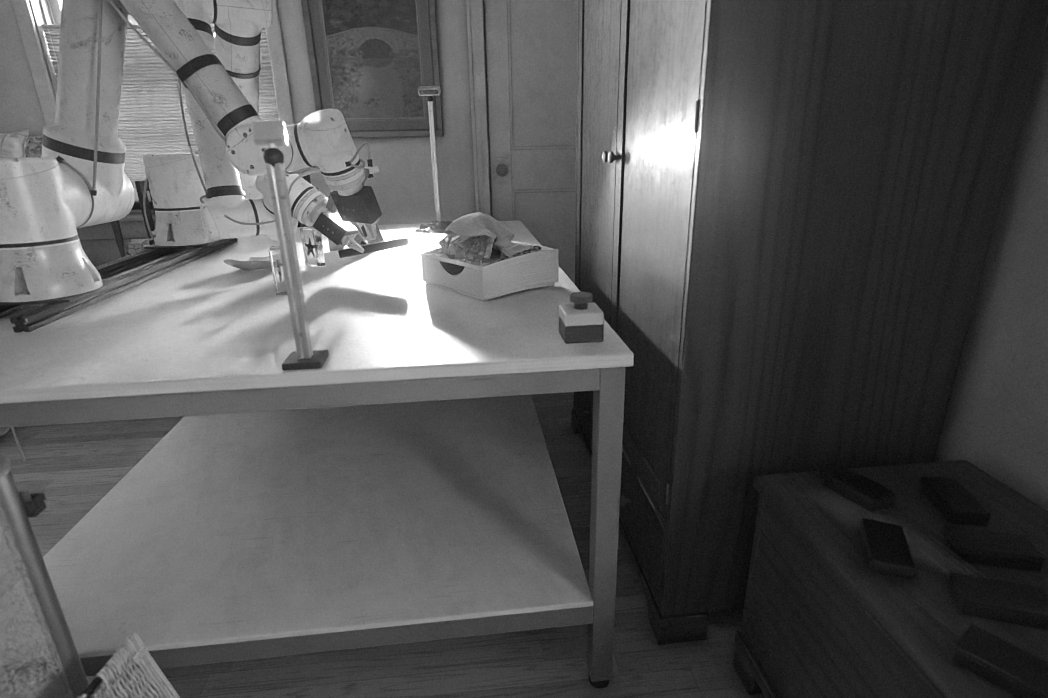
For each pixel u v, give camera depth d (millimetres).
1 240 1183
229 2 1505
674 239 1113
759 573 1127
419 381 937
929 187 1024
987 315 1130
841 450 1197
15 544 792
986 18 937
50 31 2601
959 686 672
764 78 932
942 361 1150
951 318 1119
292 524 1385
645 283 1310
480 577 1204
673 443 1162
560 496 1476
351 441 1772
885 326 1110
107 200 1388
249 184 1969
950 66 957
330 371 904
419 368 919
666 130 1125
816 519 973
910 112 976
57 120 1311
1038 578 834
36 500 813
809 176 994
